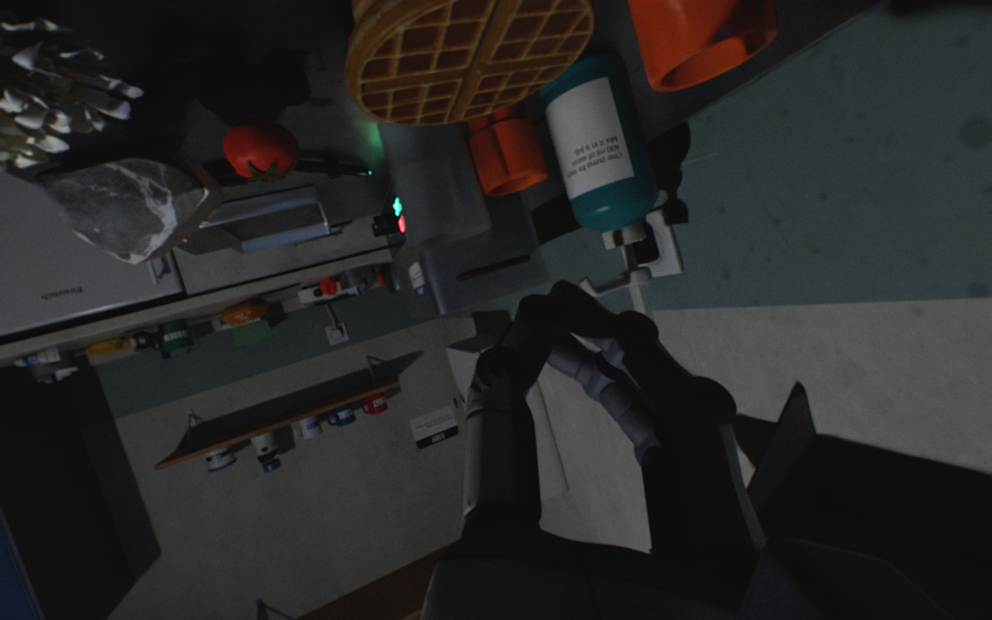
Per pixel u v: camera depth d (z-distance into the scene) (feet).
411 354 6.714
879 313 1.163
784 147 1.261
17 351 3.665
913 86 0.968
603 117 1.352
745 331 1.578
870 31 1.009
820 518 1.384
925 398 1.123
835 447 1.387
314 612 6.085
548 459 3.622
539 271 1.979
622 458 2.693
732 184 1.451
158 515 5.577
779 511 1.367
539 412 3.608
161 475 5.601
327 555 6.224
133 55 0.821
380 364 6.556
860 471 1.335
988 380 0.998
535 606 0.282
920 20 0.927
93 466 5.374
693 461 0.412
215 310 4.780
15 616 3.968
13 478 4.193
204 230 1.789
